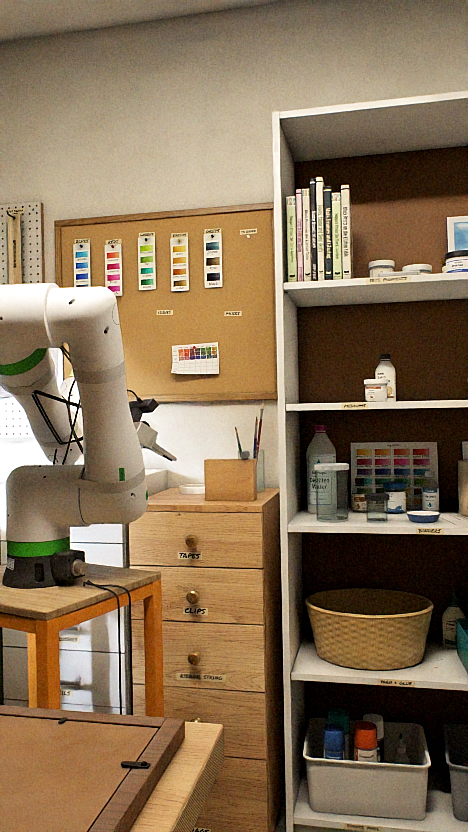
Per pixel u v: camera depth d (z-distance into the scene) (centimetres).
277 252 182.4
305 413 214.3
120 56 227.5
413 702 207.9
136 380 225.4
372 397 186.3
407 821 179.5
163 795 58.0
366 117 182.8
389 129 190.9
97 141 229.3
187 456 223.4
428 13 206.9
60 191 232.2
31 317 127.8
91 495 144.9
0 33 231.0
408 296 197.8
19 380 140.6
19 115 235.2
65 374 230.7
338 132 192.3
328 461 200.7
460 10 204.9
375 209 209.5
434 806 186.1
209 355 220.2
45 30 229.7
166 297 223.1
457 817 179.4
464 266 179.9
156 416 225.5
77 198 230.9
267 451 217.8
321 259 183.3
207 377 220.4
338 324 212.0
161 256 223.4
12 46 235.7
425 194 206.4
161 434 225.2
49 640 127.5
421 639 185.4
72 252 229.9
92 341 129.8
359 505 201.3
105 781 57.2
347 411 211.5
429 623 188.0
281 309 182.3
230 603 179.4
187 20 222.6
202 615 181.0
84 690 188.2
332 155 209.5
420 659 187.6
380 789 180.6
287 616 182.3
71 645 188.9
